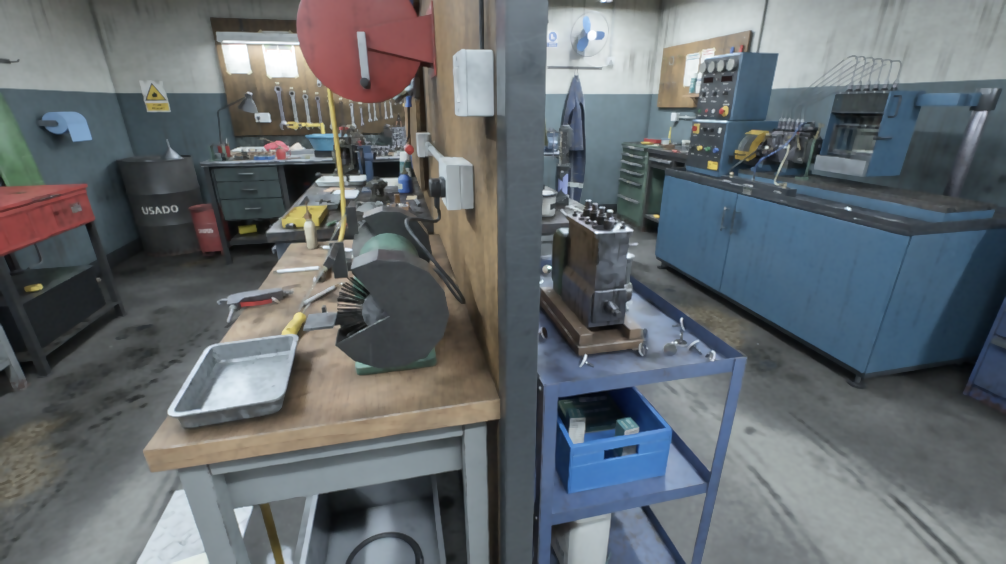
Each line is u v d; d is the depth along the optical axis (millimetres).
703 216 3234
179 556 933
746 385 2277
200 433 638
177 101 4362
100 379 2346
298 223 1791
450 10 885
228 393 725
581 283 1050
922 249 1981
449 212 1221
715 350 1030
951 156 2545
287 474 744
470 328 935
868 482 1692
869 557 1413
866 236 2111
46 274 2711
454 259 1199
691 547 1447
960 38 2460
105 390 2256
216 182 3813
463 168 775
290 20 4308
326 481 766
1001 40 2297
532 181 566
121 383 2312
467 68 559
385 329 655
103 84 4058
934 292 2099
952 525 1519
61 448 1875
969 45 2424
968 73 2439
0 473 1748
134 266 3995
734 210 2870
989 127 2372
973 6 2394
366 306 652
